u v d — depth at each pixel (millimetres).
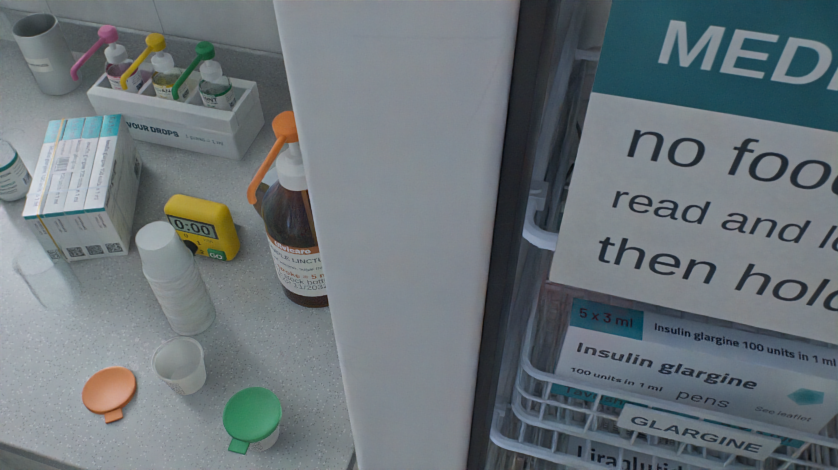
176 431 721
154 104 946
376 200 198
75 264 868
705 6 138
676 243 187
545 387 501
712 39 142
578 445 672
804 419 439
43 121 1046
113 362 776
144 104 948
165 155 990
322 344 782
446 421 289
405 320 240
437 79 160
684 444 453
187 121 947
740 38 140
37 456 715
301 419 725
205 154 989
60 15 1115
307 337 789
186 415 732
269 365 767
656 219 183
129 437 718
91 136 887
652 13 142
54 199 818
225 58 1067
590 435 478
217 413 733
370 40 157
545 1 144
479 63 153
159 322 808
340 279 234
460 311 226
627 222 187
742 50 142
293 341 786
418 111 168
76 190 826
